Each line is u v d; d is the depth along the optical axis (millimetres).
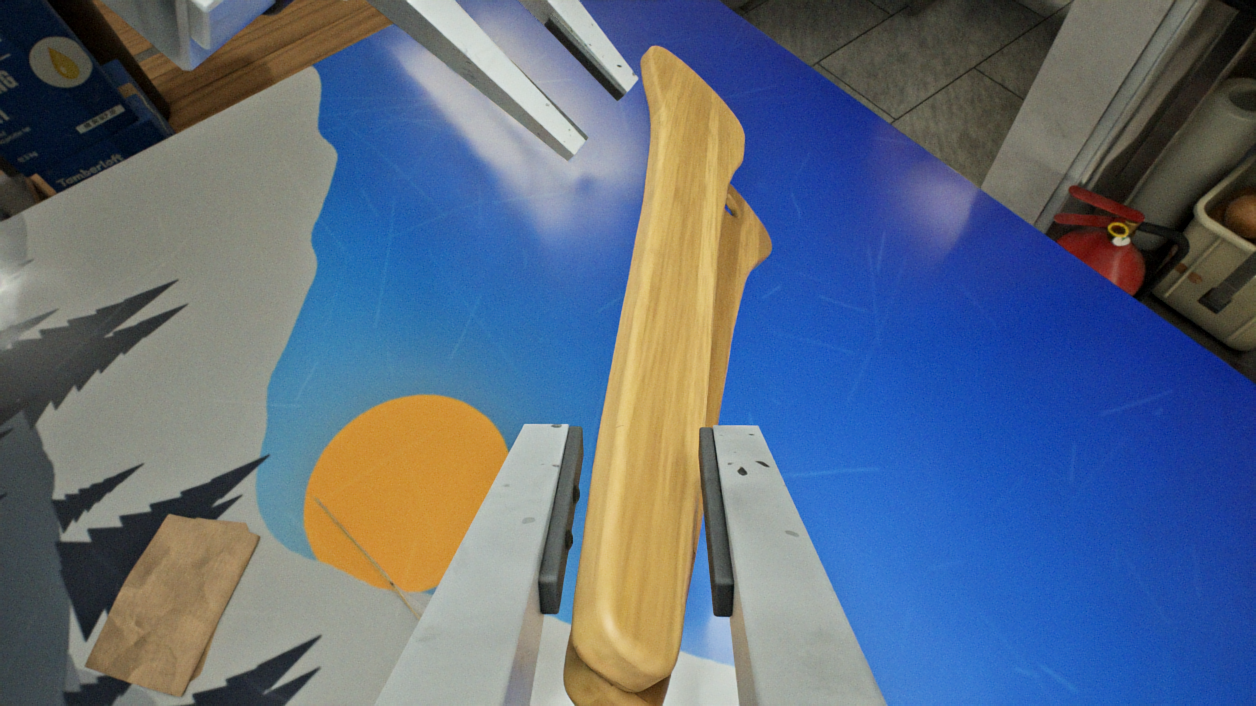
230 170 883
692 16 958
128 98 1794
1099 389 675
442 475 679
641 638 85
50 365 767
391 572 640
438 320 761
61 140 1676
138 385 748
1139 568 599
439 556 643
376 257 806
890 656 581
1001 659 574
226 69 2329
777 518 86
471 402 713
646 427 114
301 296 787
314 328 767
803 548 81
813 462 660
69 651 627
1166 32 1050
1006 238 760
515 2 997
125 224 853
